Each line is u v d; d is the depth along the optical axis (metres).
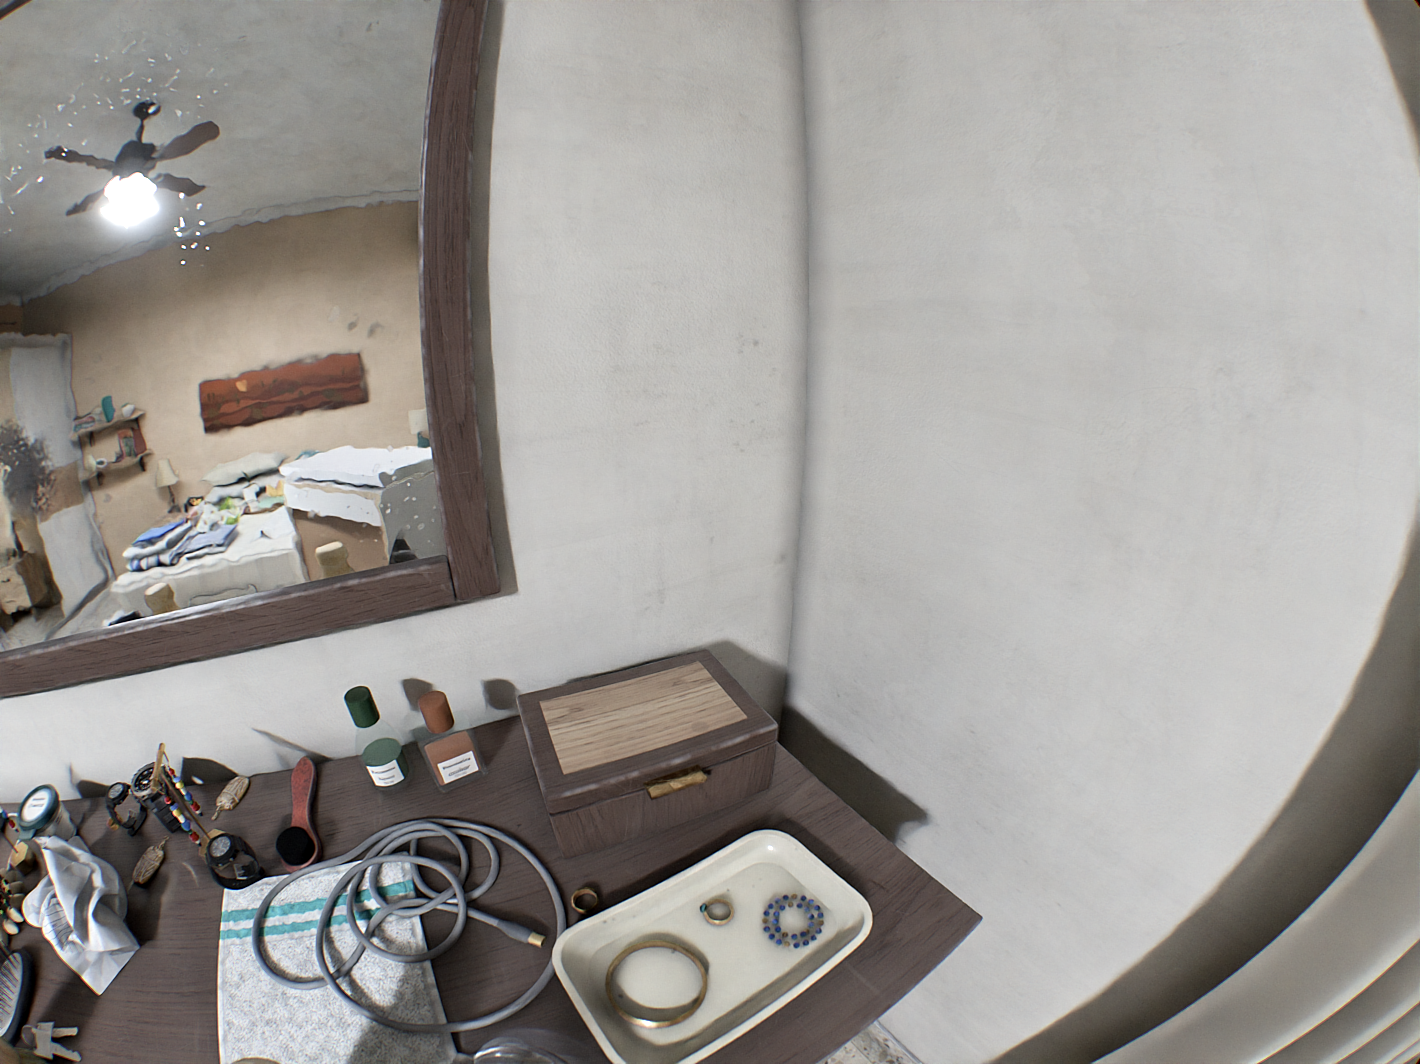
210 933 0.188
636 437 0.516
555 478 0.484
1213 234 0.182
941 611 0.494
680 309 0.494
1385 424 0.096
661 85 0.392
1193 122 0.153
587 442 0.490
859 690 0.625
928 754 0.530
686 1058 0.184
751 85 0.436
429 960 0.241
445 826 0.366
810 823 0.387
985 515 0.430
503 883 0.320
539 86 0.338
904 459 0.505
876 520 0.556
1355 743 0.114
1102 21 0.164
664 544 0.574
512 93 0.330
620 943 0.275
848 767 0.665
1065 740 0.370
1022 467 0.386
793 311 0.567
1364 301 0.089
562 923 0.287
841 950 0.251
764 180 0.489
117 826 0.223
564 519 0.502
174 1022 0.098
